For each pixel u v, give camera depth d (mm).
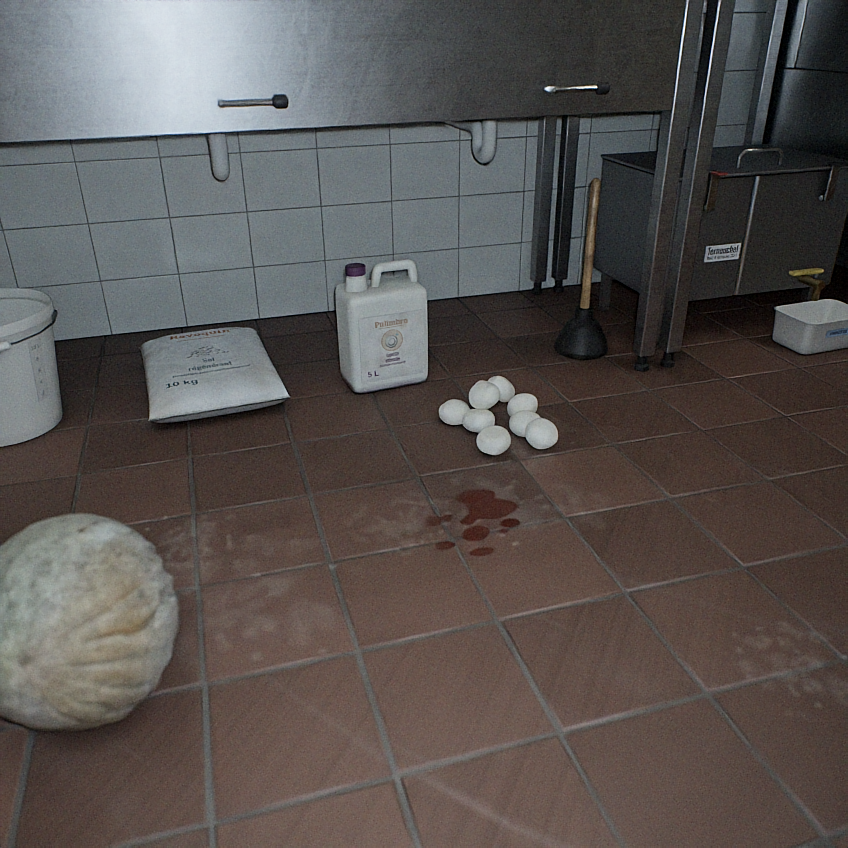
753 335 2075
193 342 1876
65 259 2019
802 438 1570
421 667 1032
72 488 1438
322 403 1744
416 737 931
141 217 2025
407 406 1723
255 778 883
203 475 1473
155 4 1256
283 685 1007
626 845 806
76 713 846
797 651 1047
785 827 821
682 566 1211
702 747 912
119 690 864
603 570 1205
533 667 1027
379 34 1370
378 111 1428
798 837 811
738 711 958
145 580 891
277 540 1287
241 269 2160
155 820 839
